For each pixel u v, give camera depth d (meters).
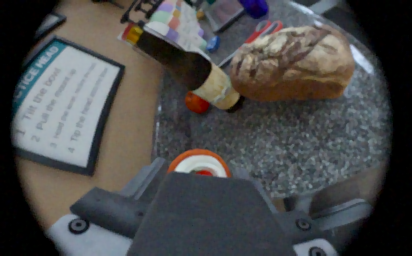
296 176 0.155
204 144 0.307
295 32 0.108
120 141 0.233
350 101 0.120
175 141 0.306
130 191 0.072
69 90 0.180
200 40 0.427
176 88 0.395
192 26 0.466
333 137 0.131
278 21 0.229
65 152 0.147
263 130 0.214
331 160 0.126
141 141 0.267
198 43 0.425
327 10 0.786
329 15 0.769
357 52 0.111
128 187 0.075
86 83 0.212
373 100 0.093
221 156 0.262
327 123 0.141
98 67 0.244
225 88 0.213
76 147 0.164
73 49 0.203
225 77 0.211
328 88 0.118
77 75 0.200
